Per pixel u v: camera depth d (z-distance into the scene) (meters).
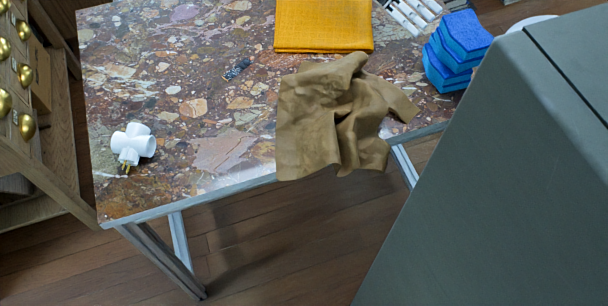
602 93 0.233
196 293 1.383
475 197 0.328
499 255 0.320
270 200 1.638
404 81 0.910
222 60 0.945
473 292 0.379
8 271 1.513
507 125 0.267
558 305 0.271
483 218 0.326
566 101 0.230
